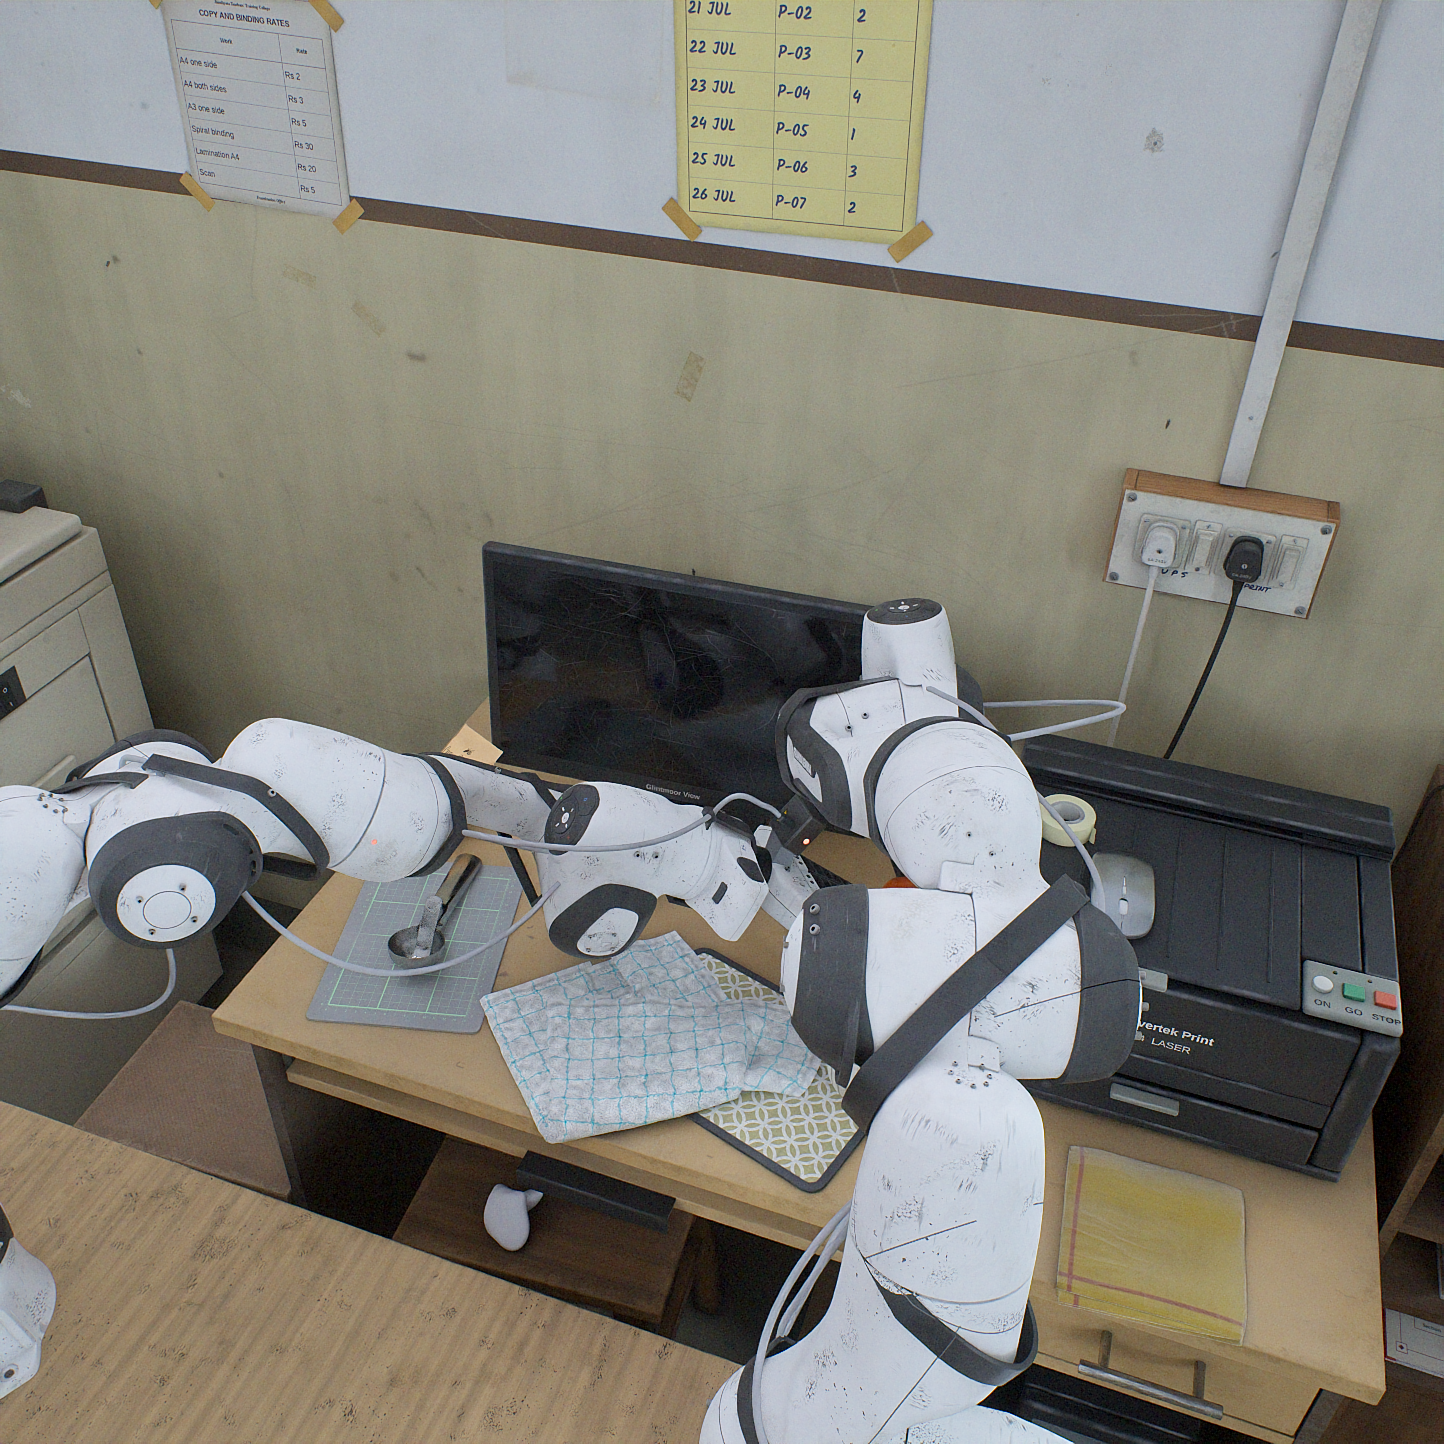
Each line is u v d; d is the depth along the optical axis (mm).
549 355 1537
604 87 1346
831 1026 784
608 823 1179
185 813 1017
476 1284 1314
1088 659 1523
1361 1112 1145
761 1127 1241
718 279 1418
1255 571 1322
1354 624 1396
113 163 1589
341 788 1075
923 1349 754
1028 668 1556
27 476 1932
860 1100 780
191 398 1749
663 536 1623
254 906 1061
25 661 1707
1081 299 1306
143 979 2075
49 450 1888
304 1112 1504
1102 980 782
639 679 1442
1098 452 1385
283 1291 1303
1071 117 1220
